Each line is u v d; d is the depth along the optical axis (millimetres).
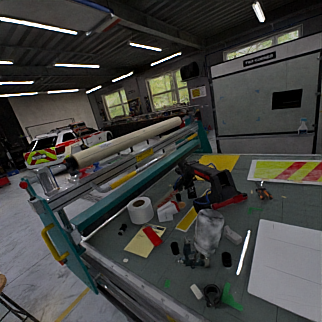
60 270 1915
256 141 3363
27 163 5574
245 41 5742
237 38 5918
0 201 4532
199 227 601
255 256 677
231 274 645
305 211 859
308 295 519
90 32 2430
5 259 2285
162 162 1480
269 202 984
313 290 528
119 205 1069
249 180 1241
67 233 854
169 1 3692
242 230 835
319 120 2688
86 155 984
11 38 3639
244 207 991
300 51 2510
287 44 2563
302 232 733
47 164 5433
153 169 1364
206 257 623
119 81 9907
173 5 3768
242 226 859
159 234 918
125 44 5429
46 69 5754
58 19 2015
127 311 732
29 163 5568
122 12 3431
